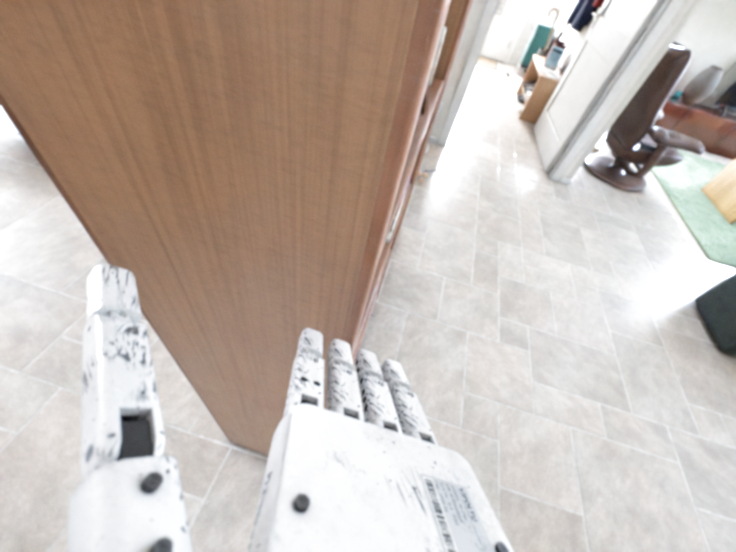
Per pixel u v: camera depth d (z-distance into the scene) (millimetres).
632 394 1573
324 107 196
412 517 95
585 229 2456
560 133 2880
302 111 201
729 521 1274
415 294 1729
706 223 2863
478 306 1757
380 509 92
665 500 1280
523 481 1229
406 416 163
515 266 2028
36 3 195
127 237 355
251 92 201
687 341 1880
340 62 176
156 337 1325
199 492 1031
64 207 1671
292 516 78
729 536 1238
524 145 3259
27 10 200
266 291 362
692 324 1983
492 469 1236
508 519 1140
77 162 288
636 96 2657
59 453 1030
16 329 1245
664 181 3297
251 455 1122
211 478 1060
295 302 363
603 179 3036
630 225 2620
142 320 1361
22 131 278
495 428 1341
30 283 1375
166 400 1183
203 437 1131
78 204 334
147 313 494
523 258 2095
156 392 94
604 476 1297
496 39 5034
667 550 1169
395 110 187
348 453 106
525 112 3644
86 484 68
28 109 258
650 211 2840
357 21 161
